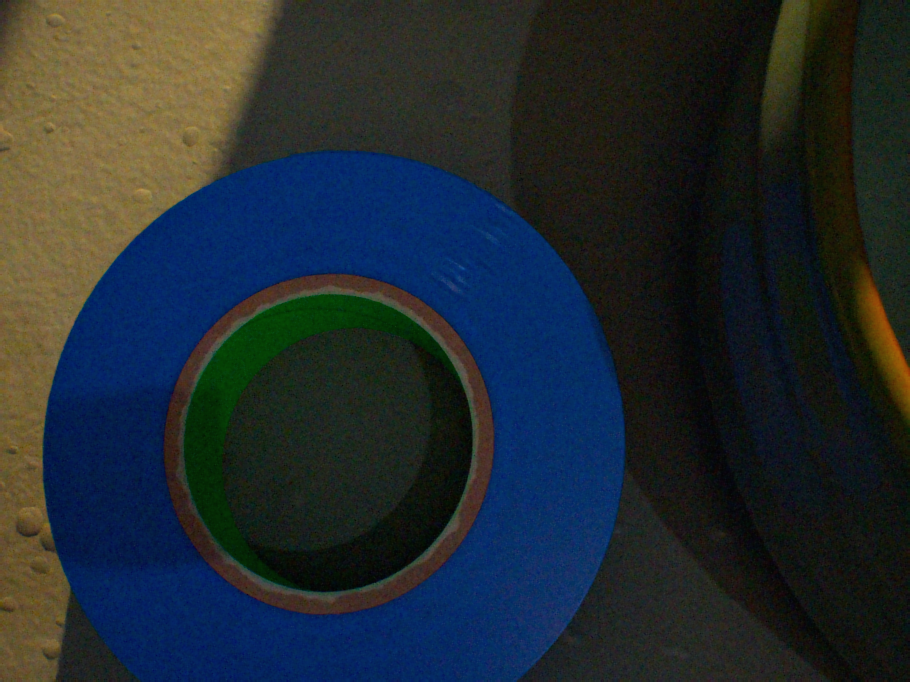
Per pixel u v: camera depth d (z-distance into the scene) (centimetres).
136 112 19.4
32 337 18.9
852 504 11.7
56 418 16.6
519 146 18.8
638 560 17.6
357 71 19.2
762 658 17.2
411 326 17.1
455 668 15.6
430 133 19.0
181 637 16.0
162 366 16.6
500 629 15.7
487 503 16.0
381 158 16.9
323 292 16.6
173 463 16.4
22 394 18.7
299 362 18.5
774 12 13.7
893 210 16.7
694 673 17.2
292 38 19.4
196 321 16.7
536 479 16.0
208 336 16.7
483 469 16.1
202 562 16.1
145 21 19.7
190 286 16.8
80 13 19.8
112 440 16.5
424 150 18.9
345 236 16.8
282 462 18.2
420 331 17.0
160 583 16.1
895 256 16.6
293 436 18.3
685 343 18.1
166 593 16.1
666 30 19.0
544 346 16.3
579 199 18.6
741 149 13.5
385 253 16.7
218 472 18.0
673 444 17.8
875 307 10.5
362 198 16.8
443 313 16.5
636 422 17.9
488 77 19.1
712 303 15.3
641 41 19.0
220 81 19.4
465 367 16.3
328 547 17.9
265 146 19.1
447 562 15.9
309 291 16.7
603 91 18.9
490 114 18.9
